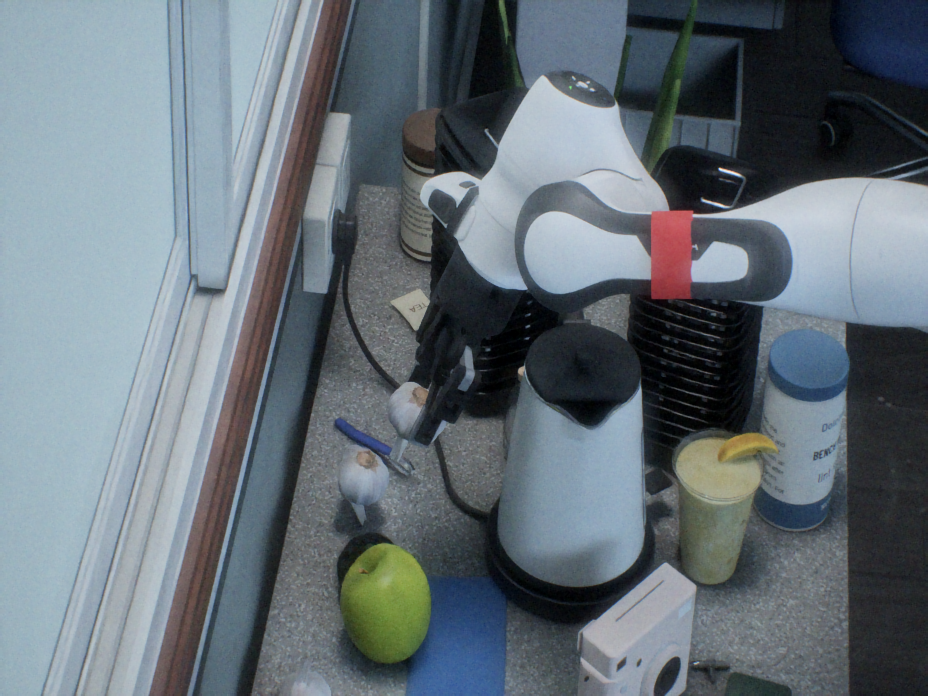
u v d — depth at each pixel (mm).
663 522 2755
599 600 2634
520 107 2401
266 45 2566
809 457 2696
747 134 4897
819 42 5127
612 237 2274
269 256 2461
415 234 3032
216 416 2297
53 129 1830
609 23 4152
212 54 2247
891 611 4015
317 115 2686
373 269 3039
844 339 2982
